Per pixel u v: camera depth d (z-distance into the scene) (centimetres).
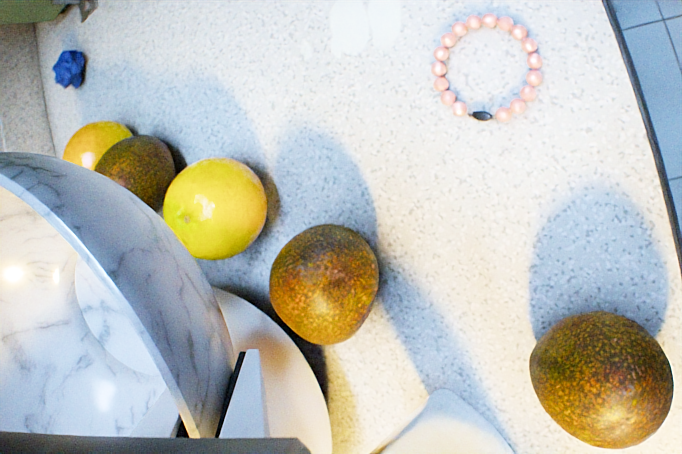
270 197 41.8
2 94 48.1
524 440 38.6
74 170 10.4
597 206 31.3
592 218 31.7
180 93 42.9
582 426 27.5
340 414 45.7
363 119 36.2
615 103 28.8
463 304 37.4
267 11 36.6
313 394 39.1
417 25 32.3
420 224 36.9
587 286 33.1
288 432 35.2
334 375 44.6
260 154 41.0
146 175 39.7
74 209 9.3
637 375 25.9
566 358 28.0
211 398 11.1
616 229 31.2
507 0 29.3
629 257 31.4
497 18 30.0
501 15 29.8
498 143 32.7
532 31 29.4
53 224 8.9
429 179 35.5
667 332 31.7
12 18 41.2
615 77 28.3
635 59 100.8
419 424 35.8
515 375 37.3
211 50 40.0
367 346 42.1
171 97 43.5
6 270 15.3
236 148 41.9
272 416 34.4
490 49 30.9
